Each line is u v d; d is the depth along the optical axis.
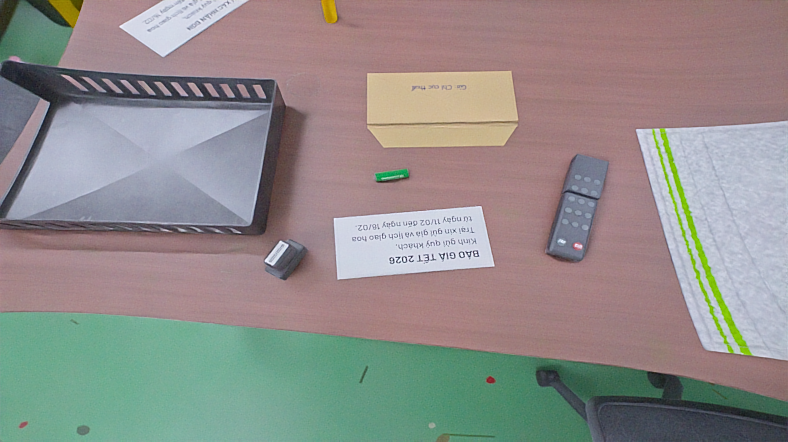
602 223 0.560
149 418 1.146
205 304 0.525
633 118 0.621
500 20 0.695
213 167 0.593
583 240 0.530
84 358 1.205
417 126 0.619
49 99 0.624
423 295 0.526
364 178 0.589
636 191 0.577
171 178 0.587
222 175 0.588
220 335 1.220
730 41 0.666
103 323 1.238
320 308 0.521
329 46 0.679
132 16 0.702
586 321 0.513
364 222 0.562
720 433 0.726
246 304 0.524
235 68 0.663
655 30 0.681
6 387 1.190
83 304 0.527
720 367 0.496
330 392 1.160
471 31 0.687
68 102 0.635
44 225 0.531
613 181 0.583
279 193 0.581
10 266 0.547
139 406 1.157
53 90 0.630
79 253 0.552
